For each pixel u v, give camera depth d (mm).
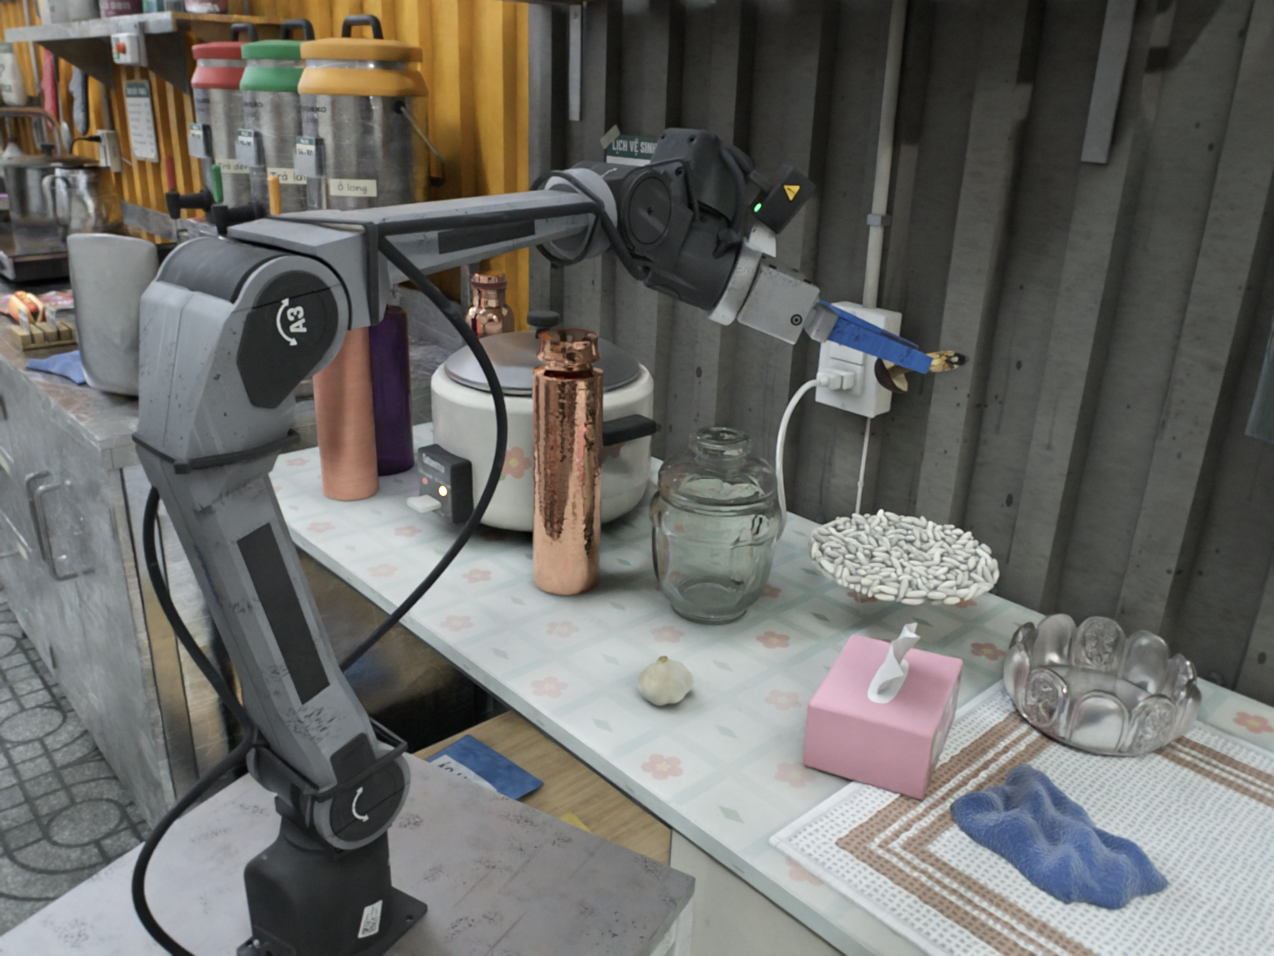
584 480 1036
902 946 649
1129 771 822
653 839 1598
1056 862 692
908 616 1063
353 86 1482
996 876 707
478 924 658
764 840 739
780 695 917
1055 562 1091
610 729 861
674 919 684
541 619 1032
